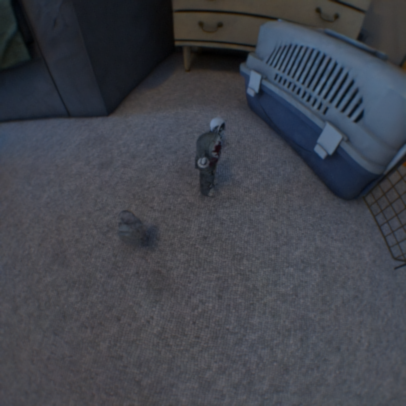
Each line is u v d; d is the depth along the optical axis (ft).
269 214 1.243
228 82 2.368
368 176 0.932
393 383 0.566
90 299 0.936
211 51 3.224
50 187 1.373
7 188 1.379
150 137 1.671
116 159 1.524
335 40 0.834
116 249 1.108
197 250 1.113
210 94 2.140
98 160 1.532
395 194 1.353
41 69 1.405
